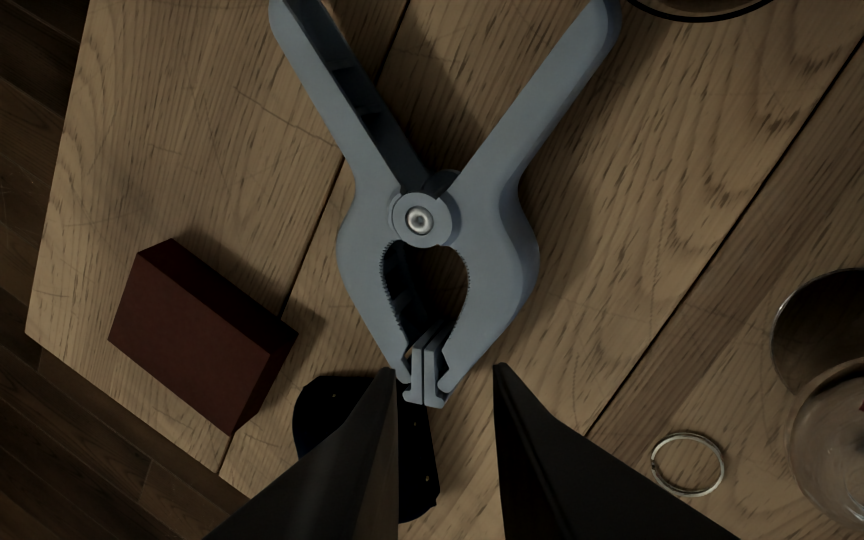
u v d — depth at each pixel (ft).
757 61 0.818
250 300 1.193
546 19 0.890
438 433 1.148
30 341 5.573
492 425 1.106
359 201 0.948
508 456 0.420
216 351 1.155
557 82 0.797
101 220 1.273
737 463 0.980
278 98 1.064
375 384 0.454
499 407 0.448
